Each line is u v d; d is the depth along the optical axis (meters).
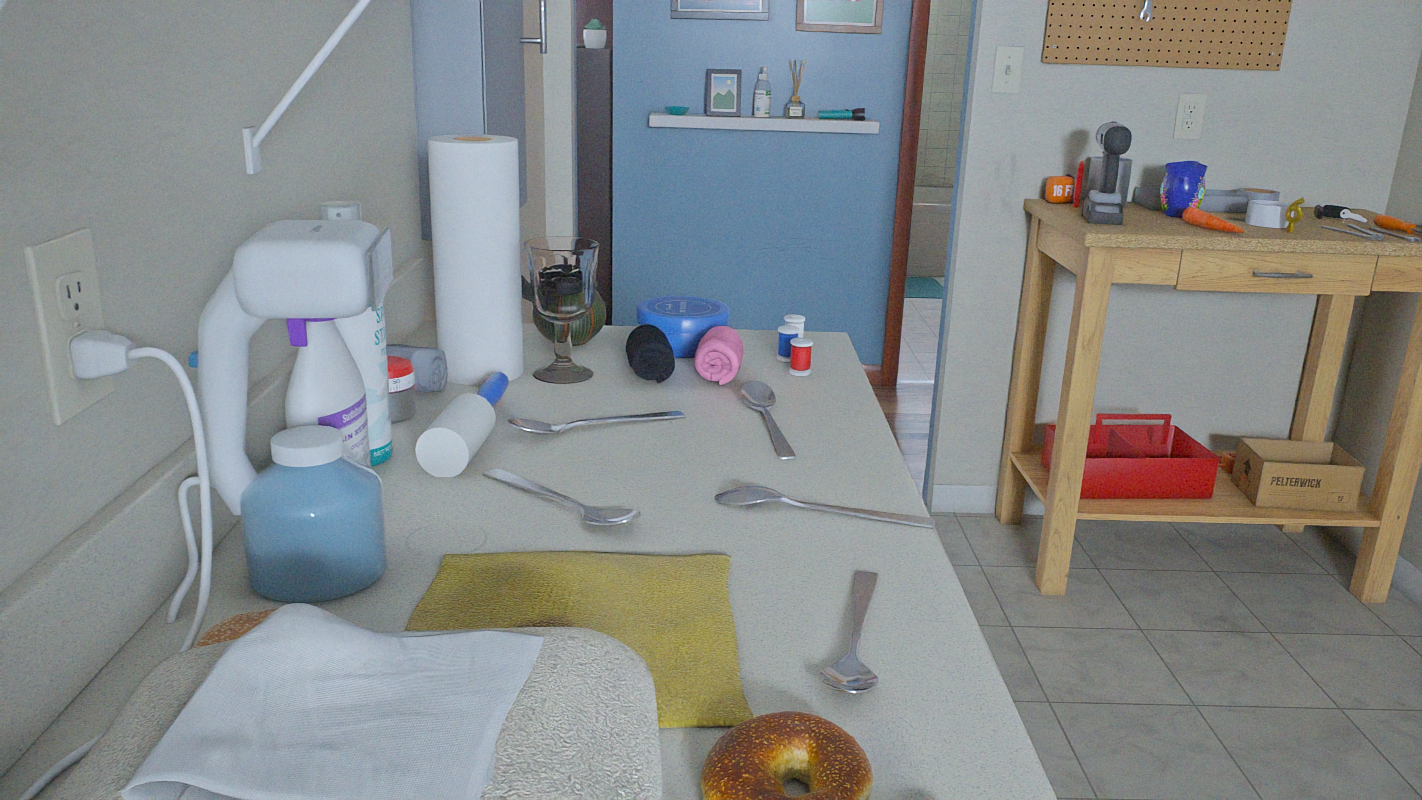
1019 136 2.881
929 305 5.574
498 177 1.258
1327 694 2.380
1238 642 2.573
